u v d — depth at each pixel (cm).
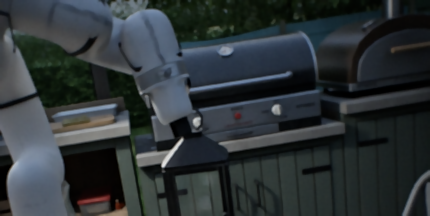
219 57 223.2
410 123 230.2
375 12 973.9
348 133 229.4
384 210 241.0
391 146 232.4
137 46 73.7
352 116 227.3
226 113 220.7
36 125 87.7
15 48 79.5
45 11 70.8
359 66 225.0
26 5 70.3
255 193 232.6
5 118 86.8
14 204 78.4
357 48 224.1
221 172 101.7
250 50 224.7
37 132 87.9
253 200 233.5
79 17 71.1
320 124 226.5
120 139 220.6
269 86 222.5
